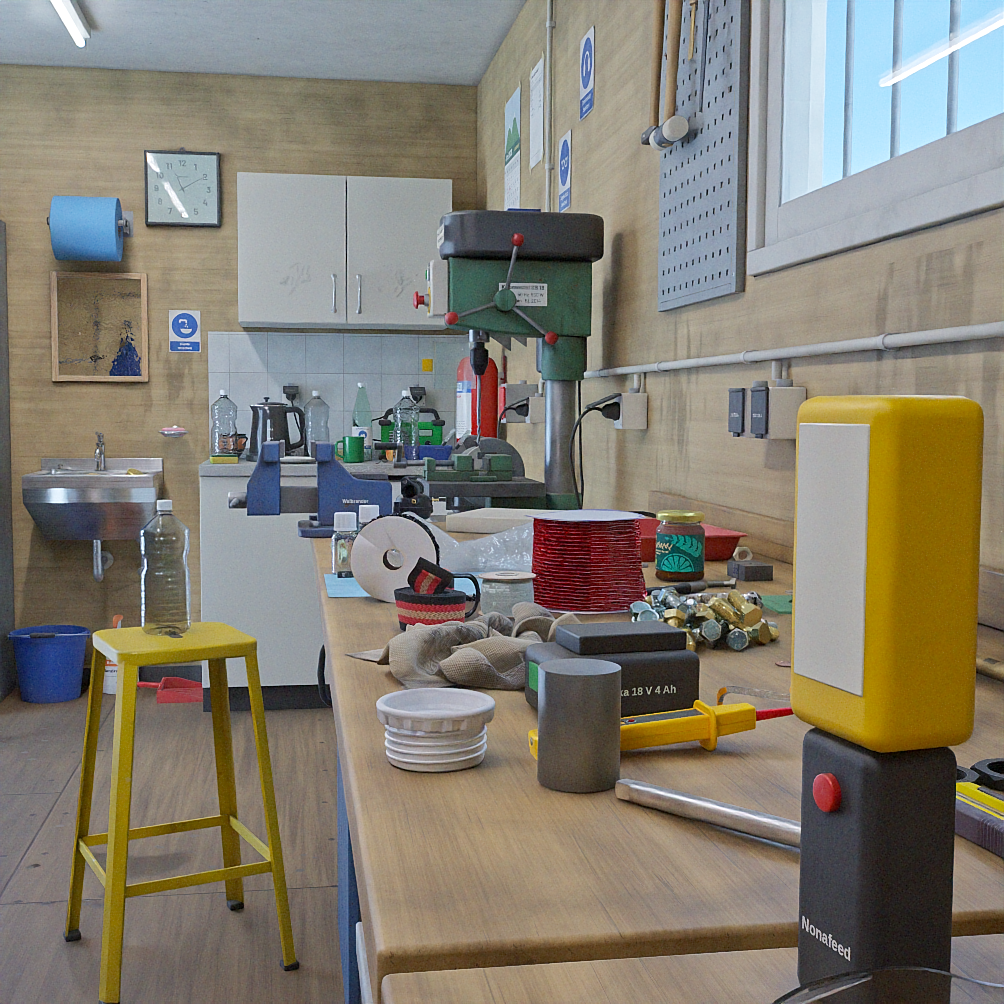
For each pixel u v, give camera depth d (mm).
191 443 5081
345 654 1165
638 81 2775
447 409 5225
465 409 4471
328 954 2594
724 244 2180
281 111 5045
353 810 737
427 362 3013
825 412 465
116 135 4951
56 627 4979
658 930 554
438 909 575
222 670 2729
